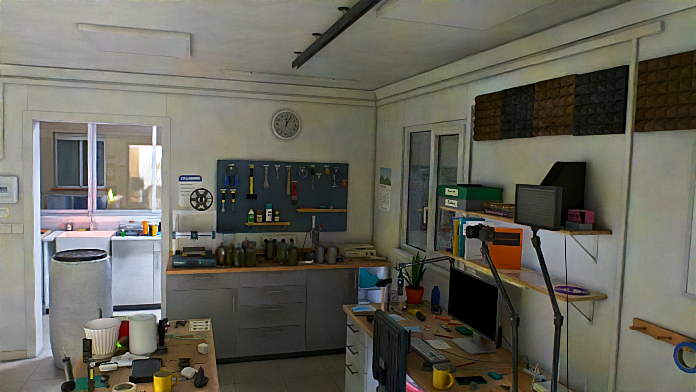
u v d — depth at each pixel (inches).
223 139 184.88
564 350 99.34
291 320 175.21
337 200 198.79
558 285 95.54
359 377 136.05
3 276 166.28
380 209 197.47
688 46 74.59
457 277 121.68
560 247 100.84
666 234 78.00
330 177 197.20
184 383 92.17
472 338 120.75
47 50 137.08
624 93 85.16
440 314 140.83
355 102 198.35
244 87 184.83
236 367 169.37
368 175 203.22
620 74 85.42
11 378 154.37
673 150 76.96
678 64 75.21
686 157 74.87
